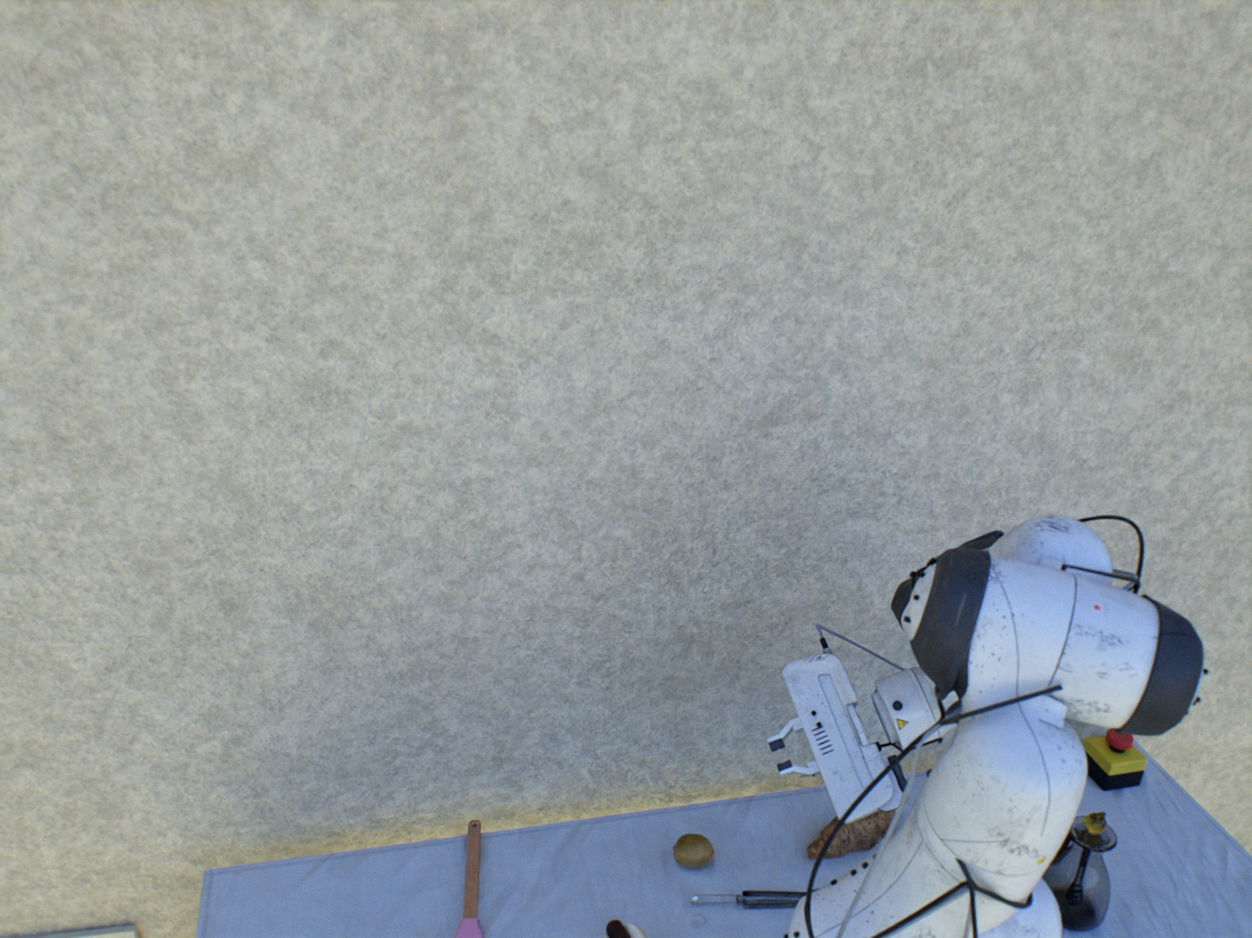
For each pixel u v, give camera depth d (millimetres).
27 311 1176
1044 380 1487
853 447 1470
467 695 1516
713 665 1582
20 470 1250
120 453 1266
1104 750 1680
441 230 1232
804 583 1552
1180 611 1732
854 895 929
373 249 1225
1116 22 1288
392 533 1384
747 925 1413
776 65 1228
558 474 1396
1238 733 1891
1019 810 774
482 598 1453
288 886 1442
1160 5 1289
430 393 1313
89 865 1510
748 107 1243
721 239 1305
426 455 1347
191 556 1341
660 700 1590
